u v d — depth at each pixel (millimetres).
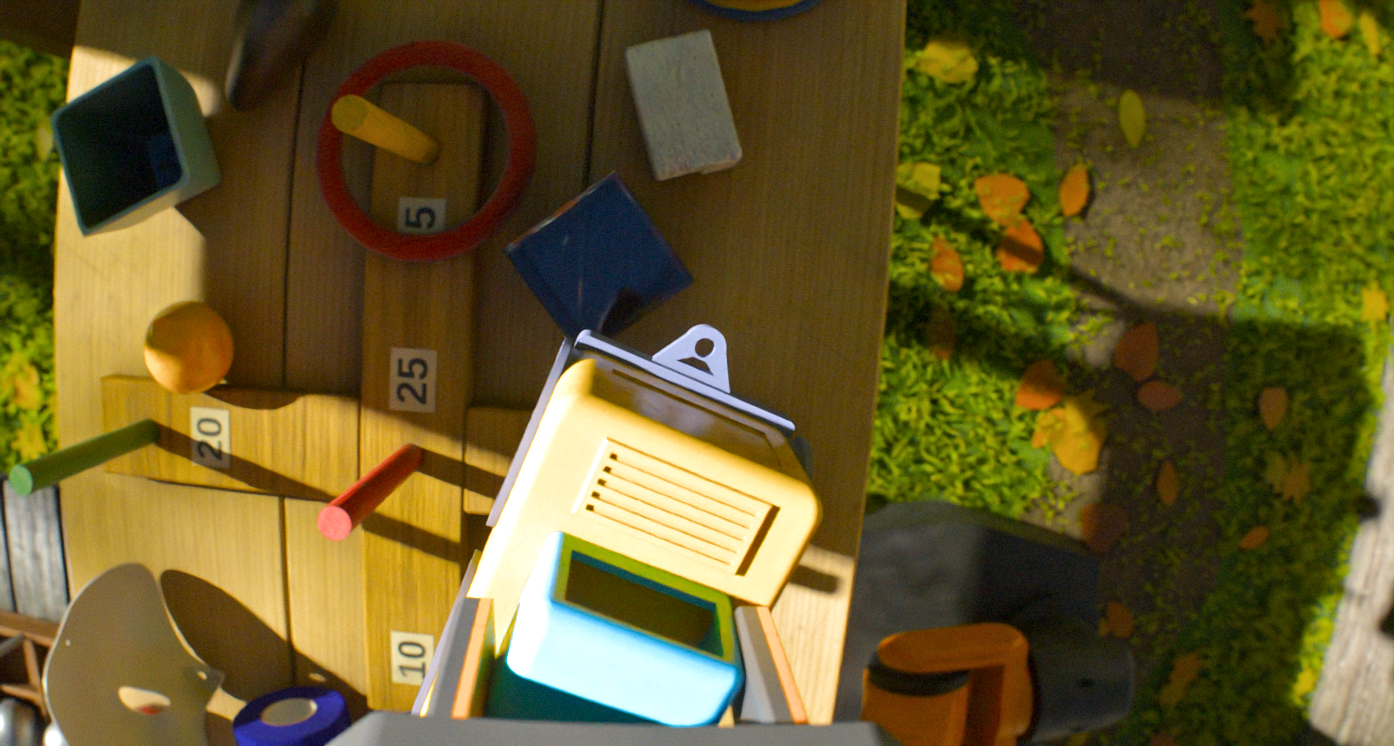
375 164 518
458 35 530
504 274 552
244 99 502
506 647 196
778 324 563
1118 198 1318
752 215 553
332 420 538
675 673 181
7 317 1269
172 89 452
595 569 215
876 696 1054
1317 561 1431
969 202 1312
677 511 212
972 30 1275
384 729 137
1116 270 1334
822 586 589
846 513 582
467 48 497
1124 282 1337
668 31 535
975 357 1345
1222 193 1324
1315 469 1403
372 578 553
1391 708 1231
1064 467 1376
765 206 553
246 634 578
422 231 524
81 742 458
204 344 495
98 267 538
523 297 555
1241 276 1346
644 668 180
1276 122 1311
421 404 538
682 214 551
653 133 495
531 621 178
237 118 530
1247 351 1365
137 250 538
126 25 515
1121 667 1067
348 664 584
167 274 542
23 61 1208
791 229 555
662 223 552
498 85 499
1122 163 1310
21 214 1234
